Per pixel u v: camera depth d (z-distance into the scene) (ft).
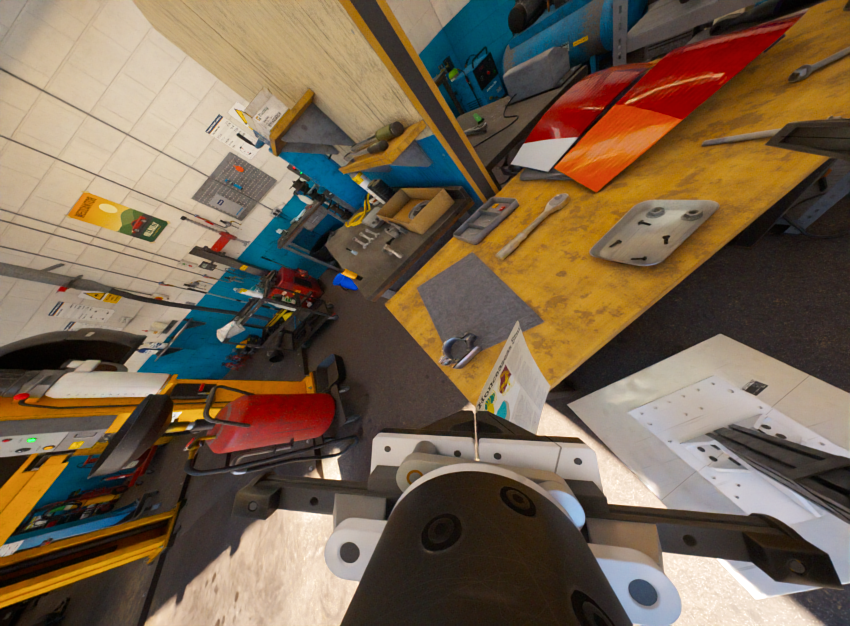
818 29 1.310
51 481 3.685
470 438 0.289
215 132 7.942
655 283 1.139
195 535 6.998
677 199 1.284
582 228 1.549
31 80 5.908
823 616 1.672
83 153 6.931
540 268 1.581
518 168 6.416
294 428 4.509
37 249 7.613
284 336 11.481
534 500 0.173
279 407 4.471
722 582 1.950
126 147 7.242
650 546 0.188
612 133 1.482
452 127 1.859
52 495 13.318
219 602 5.081
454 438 0.289
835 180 2.586
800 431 1.310
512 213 2.056
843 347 2.187
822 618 1.671
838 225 2.602
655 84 1.356
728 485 1.356
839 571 1.086
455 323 1.762
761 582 1.176
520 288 1.593
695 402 1.594
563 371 1.177
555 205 1.715
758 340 2.513
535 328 1.381
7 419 3.389
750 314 2.647
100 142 6.959
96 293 8.963
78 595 9.899
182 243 9.317
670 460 1.547
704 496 1.401
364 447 4.936
